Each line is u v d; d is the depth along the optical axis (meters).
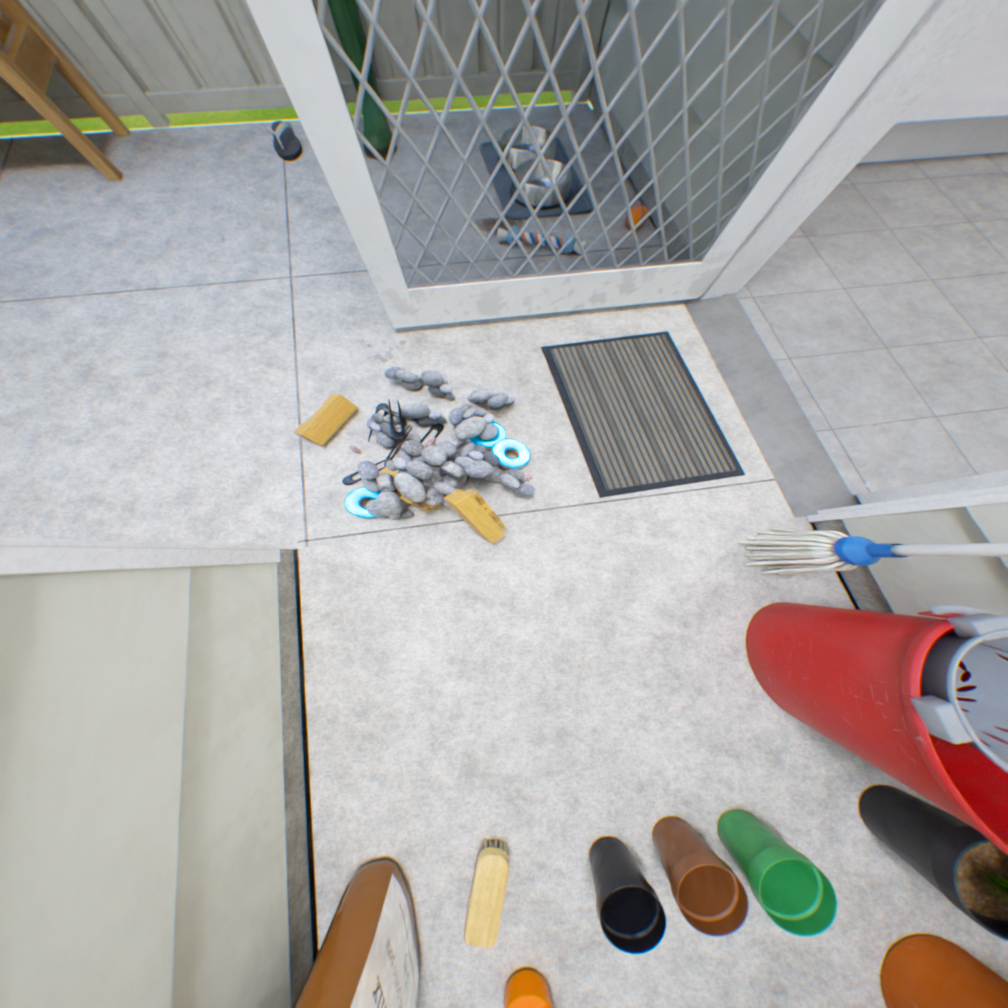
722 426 0.737
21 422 0.712
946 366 0.797
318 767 0.534
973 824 0.318
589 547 0.650
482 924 0.449
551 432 0.725
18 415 0.717
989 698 0.399
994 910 0.411
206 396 0.739
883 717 0.375
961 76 0.811
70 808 0.264
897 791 0.519
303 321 0.807
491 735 0.551
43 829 0.248
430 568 0.632
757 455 0.717
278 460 0.695
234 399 0.738
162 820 0.321
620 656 0.591
